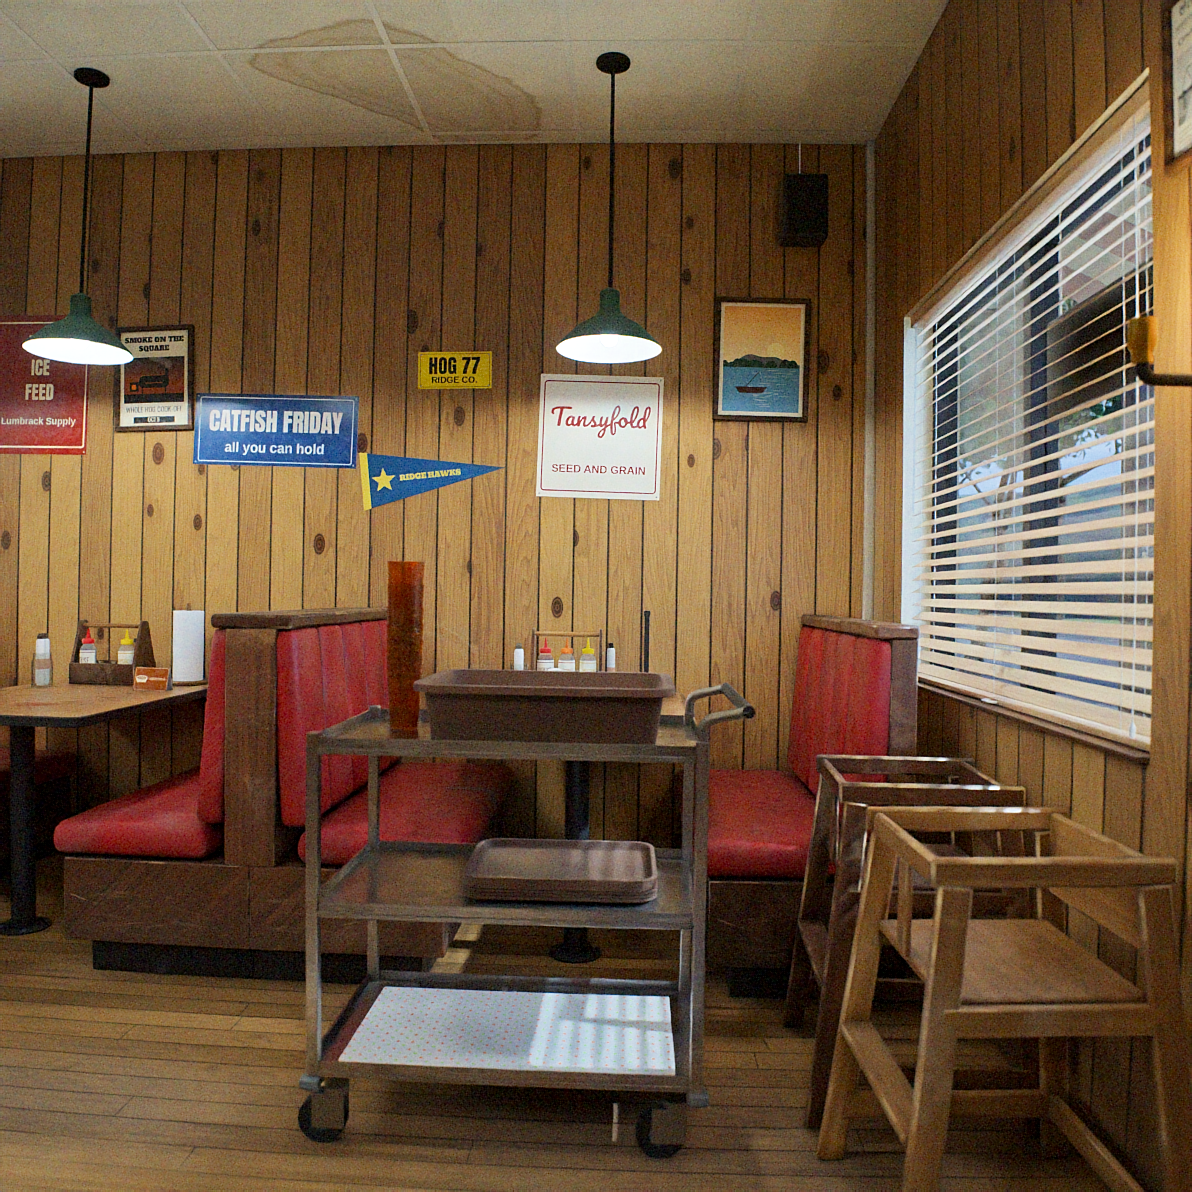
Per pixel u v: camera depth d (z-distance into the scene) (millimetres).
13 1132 1821
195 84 3281
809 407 3689
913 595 3238
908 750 2527
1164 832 1585
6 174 3826
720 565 3703
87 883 2620
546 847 2155
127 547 3801
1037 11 2114
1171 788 1568
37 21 2870
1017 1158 1808
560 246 3730
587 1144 1863
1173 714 1568
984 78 2461
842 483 3684
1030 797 2146
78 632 3626
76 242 3812
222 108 3456
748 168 3700
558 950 2880
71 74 3193
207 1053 2191
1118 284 1839
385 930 2584
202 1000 2479
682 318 3710
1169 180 1583
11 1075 2042
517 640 3735
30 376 3818
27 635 3818
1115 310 1919
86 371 3808
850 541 3682
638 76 3226
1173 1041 1376
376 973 2249
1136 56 1682
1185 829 1522
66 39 2976
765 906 2542
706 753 1782
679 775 3568
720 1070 2171
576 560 3726
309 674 2699
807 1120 1924
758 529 3697
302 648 2658
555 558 3729
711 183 3706
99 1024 2313
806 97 3340
